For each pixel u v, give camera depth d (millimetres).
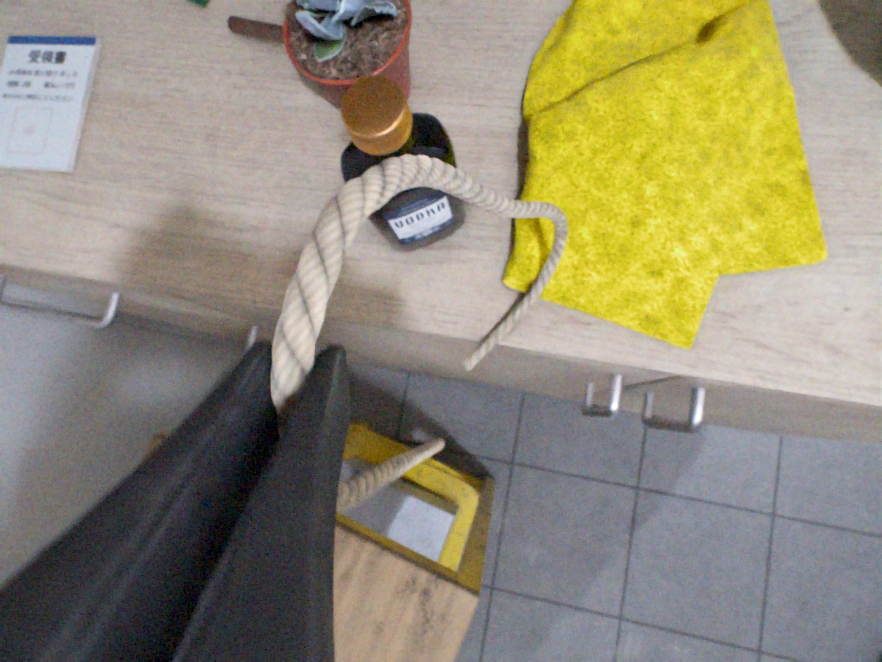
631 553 1132
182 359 1030
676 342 318
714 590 1099
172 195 388
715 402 481
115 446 889
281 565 51
